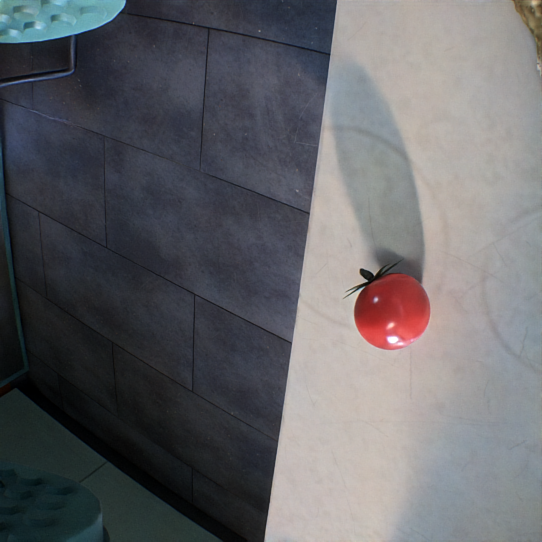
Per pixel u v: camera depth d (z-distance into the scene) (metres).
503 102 0.182
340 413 0.272
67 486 0.060
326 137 0.224
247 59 1.135
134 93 1.333
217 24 1.141
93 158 1.494
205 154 1.282
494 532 0.248
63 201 1.635
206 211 1.341
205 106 1.234
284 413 0.293
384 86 0.204
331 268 0.245
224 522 1.799
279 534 0.336
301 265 1.250
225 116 1.216
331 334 0.258
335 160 0.226
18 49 1.521
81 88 1.428
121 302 1.646
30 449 1.874
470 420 0.234
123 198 1.483
